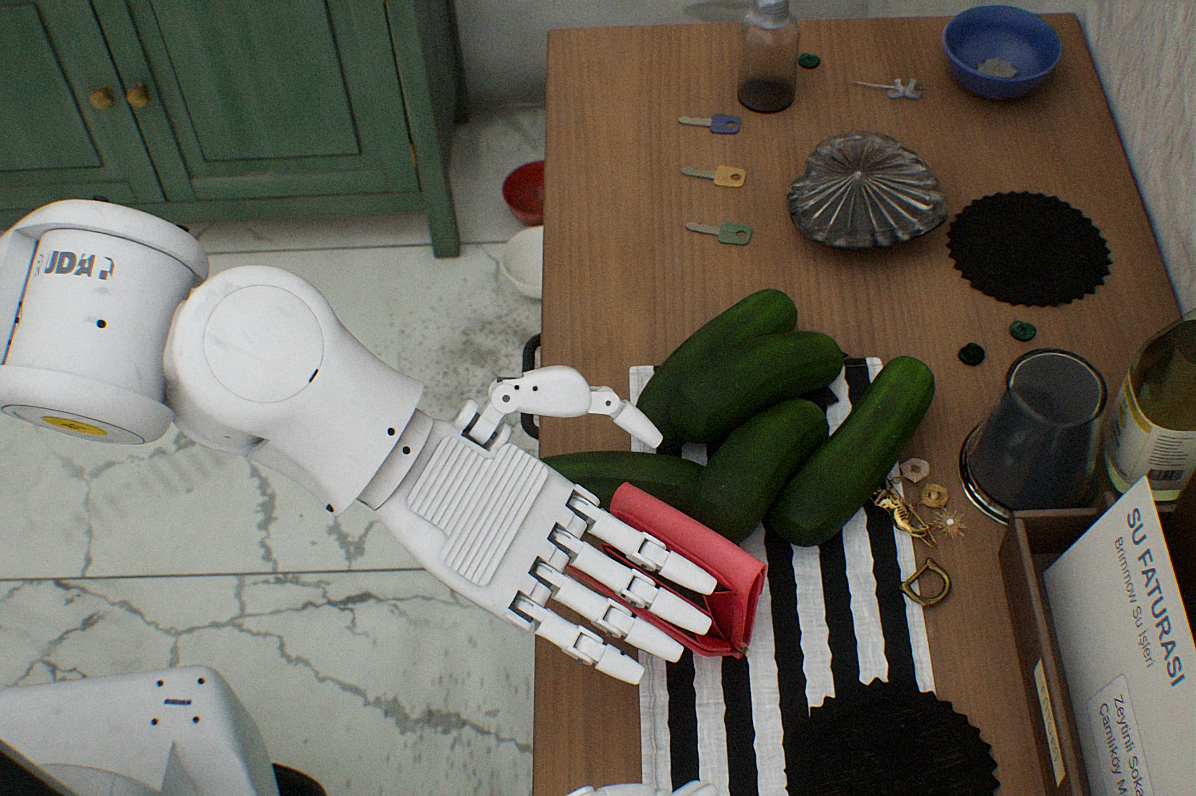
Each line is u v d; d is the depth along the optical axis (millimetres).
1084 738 787
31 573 1898
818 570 873
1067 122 1115
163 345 639
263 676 1794
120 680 1376
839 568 873
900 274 1021
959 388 957
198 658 1812
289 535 1923
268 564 1896
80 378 602
